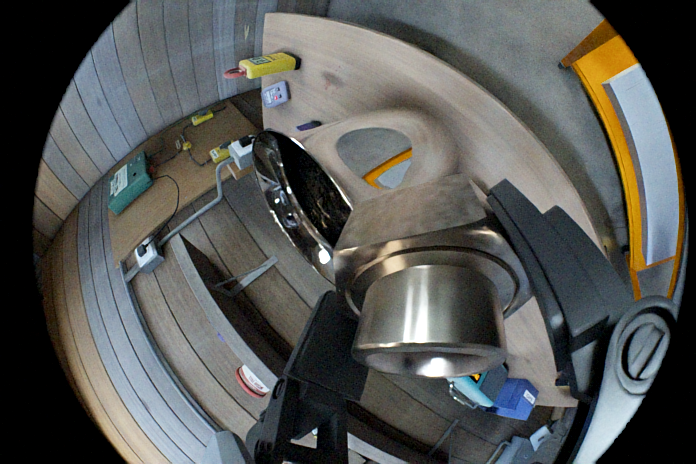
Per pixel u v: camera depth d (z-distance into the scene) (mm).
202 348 412
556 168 148
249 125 824
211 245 563
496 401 401
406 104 246
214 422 301
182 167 618
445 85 190
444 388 557
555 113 469
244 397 388
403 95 239
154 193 526
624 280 398
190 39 388
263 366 316
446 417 497
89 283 247
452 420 492
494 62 528
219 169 522
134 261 412
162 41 262
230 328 329
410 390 532
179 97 630
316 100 358
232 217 628
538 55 347
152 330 356
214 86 775
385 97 260
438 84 195
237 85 902
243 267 571
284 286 588
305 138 124
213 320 322
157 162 580
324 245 282
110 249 365
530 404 322
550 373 286
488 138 197
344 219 308
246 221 640
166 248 491
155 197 523
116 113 313
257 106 938
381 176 146
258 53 798
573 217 154
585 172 484
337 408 51
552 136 546
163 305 412
